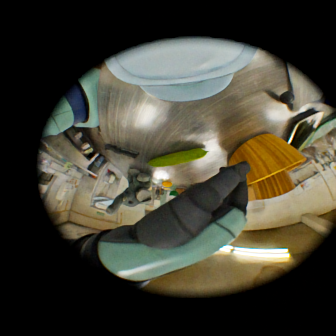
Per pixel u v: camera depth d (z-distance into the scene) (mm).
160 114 67
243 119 71
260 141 82
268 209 877
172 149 151
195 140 129
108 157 965
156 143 128
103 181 1460
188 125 95
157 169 247
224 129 100
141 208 1431
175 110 65
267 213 819
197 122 90
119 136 79
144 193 234
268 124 59
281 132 58
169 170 257
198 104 57
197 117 80
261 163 76
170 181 407
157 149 146
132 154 126
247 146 109
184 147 148
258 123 68
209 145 143
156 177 338
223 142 133
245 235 651
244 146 117
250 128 85
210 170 267
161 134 107
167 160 142
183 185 516
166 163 147
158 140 121
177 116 76
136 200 185
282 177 57
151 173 285
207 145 143
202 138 124
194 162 209
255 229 713
